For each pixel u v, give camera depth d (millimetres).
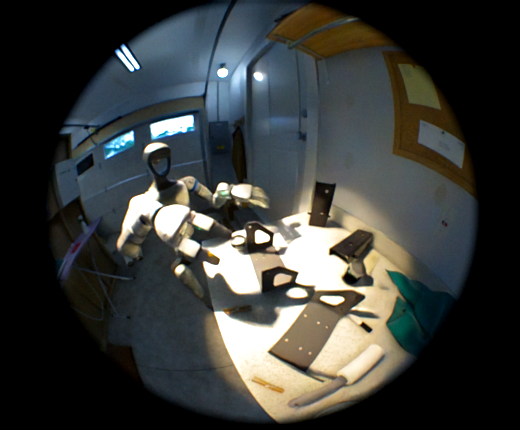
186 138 1803
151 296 829
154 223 210
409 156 195
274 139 1000
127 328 360
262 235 515
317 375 82
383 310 171
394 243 299
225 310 238
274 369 113
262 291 284
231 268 369
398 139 211
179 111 1459
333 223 574
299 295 283
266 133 1078
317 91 414
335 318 203
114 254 1146
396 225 301
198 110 1608
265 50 554
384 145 278
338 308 205
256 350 158
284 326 210
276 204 1249
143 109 1117
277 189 1164
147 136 1406
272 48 494
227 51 686
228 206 1765
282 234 509
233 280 330
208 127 1926
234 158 1639
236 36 418
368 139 329
